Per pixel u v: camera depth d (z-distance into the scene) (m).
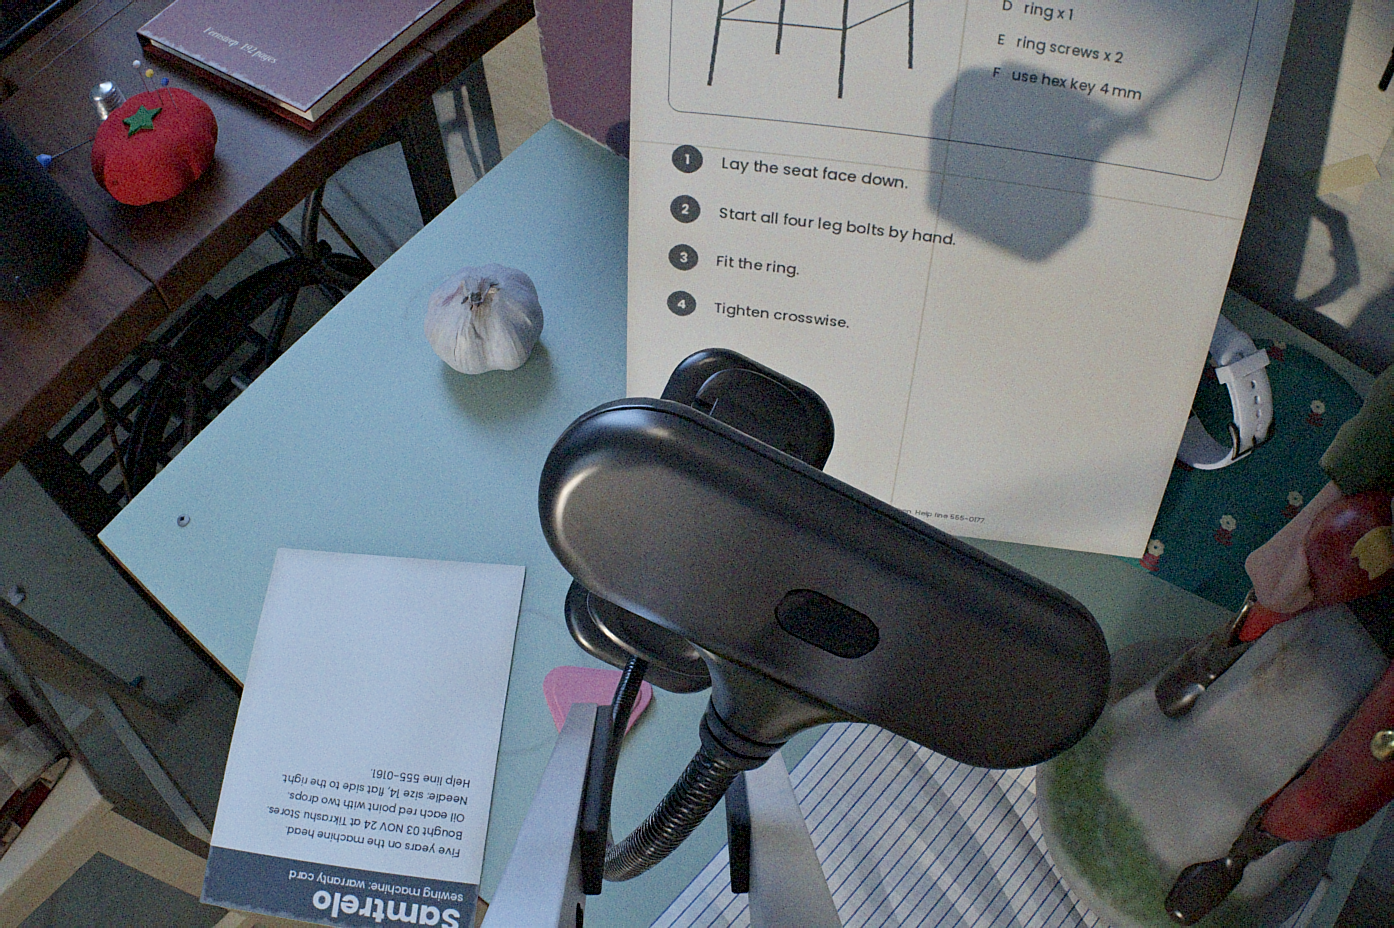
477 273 0.482
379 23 0.557
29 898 0.703
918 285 0.401
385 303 0.530
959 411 0.428
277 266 0.875
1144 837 0.367
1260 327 0.513
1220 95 0.342
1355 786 0.245
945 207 0.383
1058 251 0.385
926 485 0.449
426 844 0.401
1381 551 0.230
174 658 1.212
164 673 1.202
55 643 0.942
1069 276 0.389
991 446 0.434
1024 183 0.373
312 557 0.462
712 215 0.399
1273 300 0.537
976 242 0.388
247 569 0.461
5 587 1.258
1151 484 0.432
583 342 0.515
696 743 0.421
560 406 0.498
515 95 0.849
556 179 0.567
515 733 0.424
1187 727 0.346
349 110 0.543
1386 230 0.461
